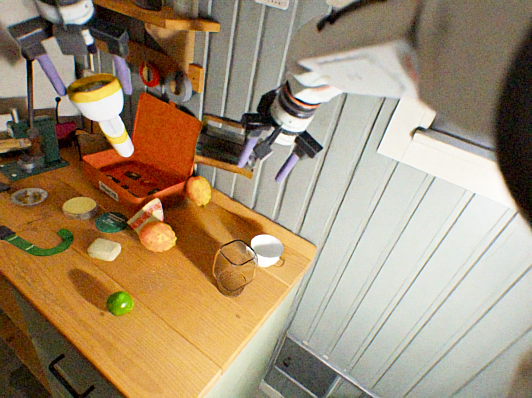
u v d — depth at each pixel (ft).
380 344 3.191
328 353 3.699
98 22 1.456
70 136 3.802
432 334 2.821
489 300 2.455
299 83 1.470
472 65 0.491
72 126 3.712
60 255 2.569
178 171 3.456
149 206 2.927
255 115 1.649
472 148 2.141
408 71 0.653
